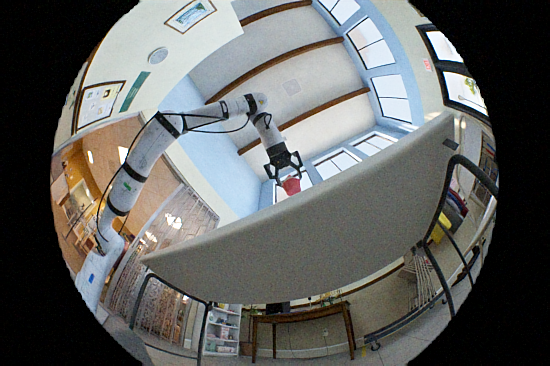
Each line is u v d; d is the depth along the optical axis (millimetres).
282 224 231
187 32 701
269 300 519
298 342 981
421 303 354
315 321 1198
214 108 344
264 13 2207
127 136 2041
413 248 352
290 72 3723
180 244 323
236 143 4986
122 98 793
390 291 962
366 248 294
